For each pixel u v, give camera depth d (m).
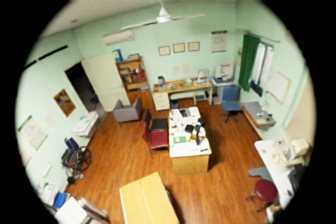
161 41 3.671
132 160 3.206
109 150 3.570
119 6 2.100
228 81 3.902
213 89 4.635
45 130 2.455
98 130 4.330
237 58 3.671
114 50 3.723
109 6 1.835
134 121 4.401
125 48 3.790
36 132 2.231
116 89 4.528
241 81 3.422
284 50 1.866
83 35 3.506
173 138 2.548
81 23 2.994
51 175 2.416
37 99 2.321
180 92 4.727
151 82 4.491
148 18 3.290
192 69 4.189
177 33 3.530
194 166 2.519
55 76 2.820
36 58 2.267
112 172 3.018
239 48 3.441
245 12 2.728
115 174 2.967
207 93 4.446
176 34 3.547
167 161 3.037
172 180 2.671
